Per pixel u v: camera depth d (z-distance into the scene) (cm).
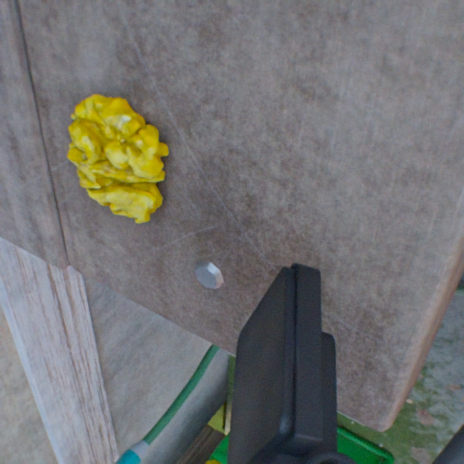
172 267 17.5
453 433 143.4
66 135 16.4
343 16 10.1
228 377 185.1
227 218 14.9
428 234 11.9
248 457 12.0
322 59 10.8
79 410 118.5
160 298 18.8
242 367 14.1
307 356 11.5
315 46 10.7
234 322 17.4
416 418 147.8
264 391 12.1
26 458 114.1
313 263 14.2
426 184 11.2
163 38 12.5
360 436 165.7
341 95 11.1
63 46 14.3
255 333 13.7
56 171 17.8
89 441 127.7
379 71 10.4
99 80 14.4
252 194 13.9
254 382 12.9
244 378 13.7
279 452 11.2
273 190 13.5
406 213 11.9
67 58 14.5
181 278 17.6
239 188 14.1
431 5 9.1
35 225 20.4
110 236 18.3
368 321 14.4
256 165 13.3
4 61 15.9
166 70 13.0
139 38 12.9
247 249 15.2
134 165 14.2
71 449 122.6
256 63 11.7
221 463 160.5
